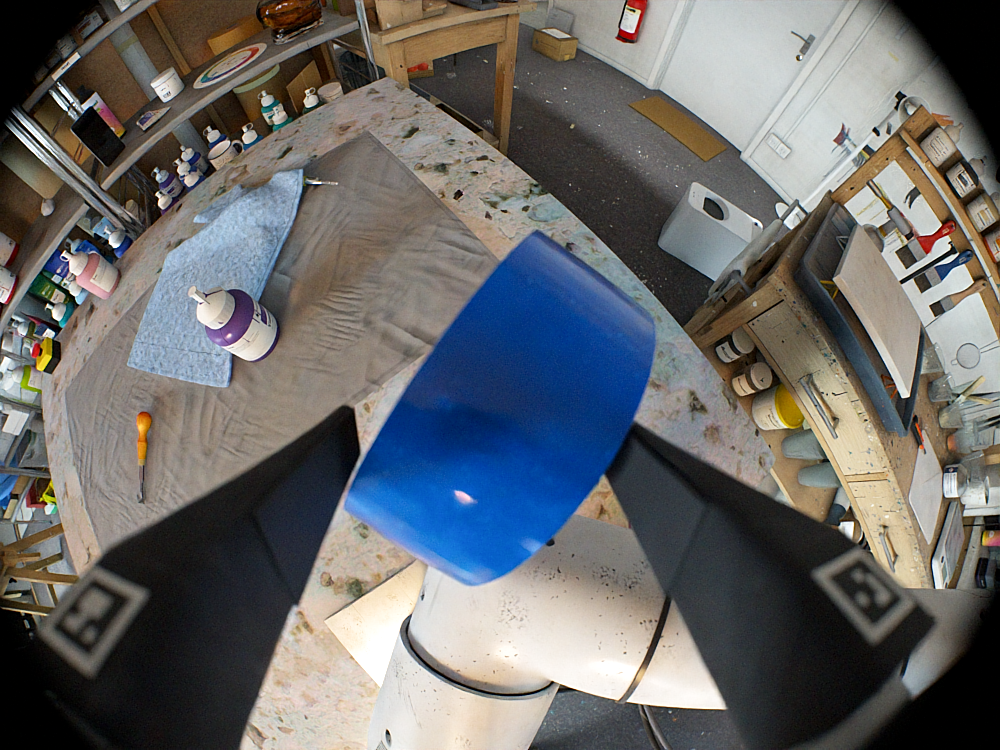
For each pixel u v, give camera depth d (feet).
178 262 1.664
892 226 1.395
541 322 0.255
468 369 0.237
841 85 2.782
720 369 2.798
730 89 4.983
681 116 6.102
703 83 5.395
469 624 0.583
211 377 1.499
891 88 1.952
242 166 1.958
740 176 5.678
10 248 1.045
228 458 1.408
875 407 1.372
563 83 6.195
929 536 1.110
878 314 1.289
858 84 2.473
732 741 2.724
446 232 1.779
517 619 0.556
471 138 2.017
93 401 1.415
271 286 1.665
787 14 2.636
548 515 0.243
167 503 1.308
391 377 1.554
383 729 0.528
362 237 1.759
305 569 0.183
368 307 1.644
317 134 2.037
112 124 1.274
